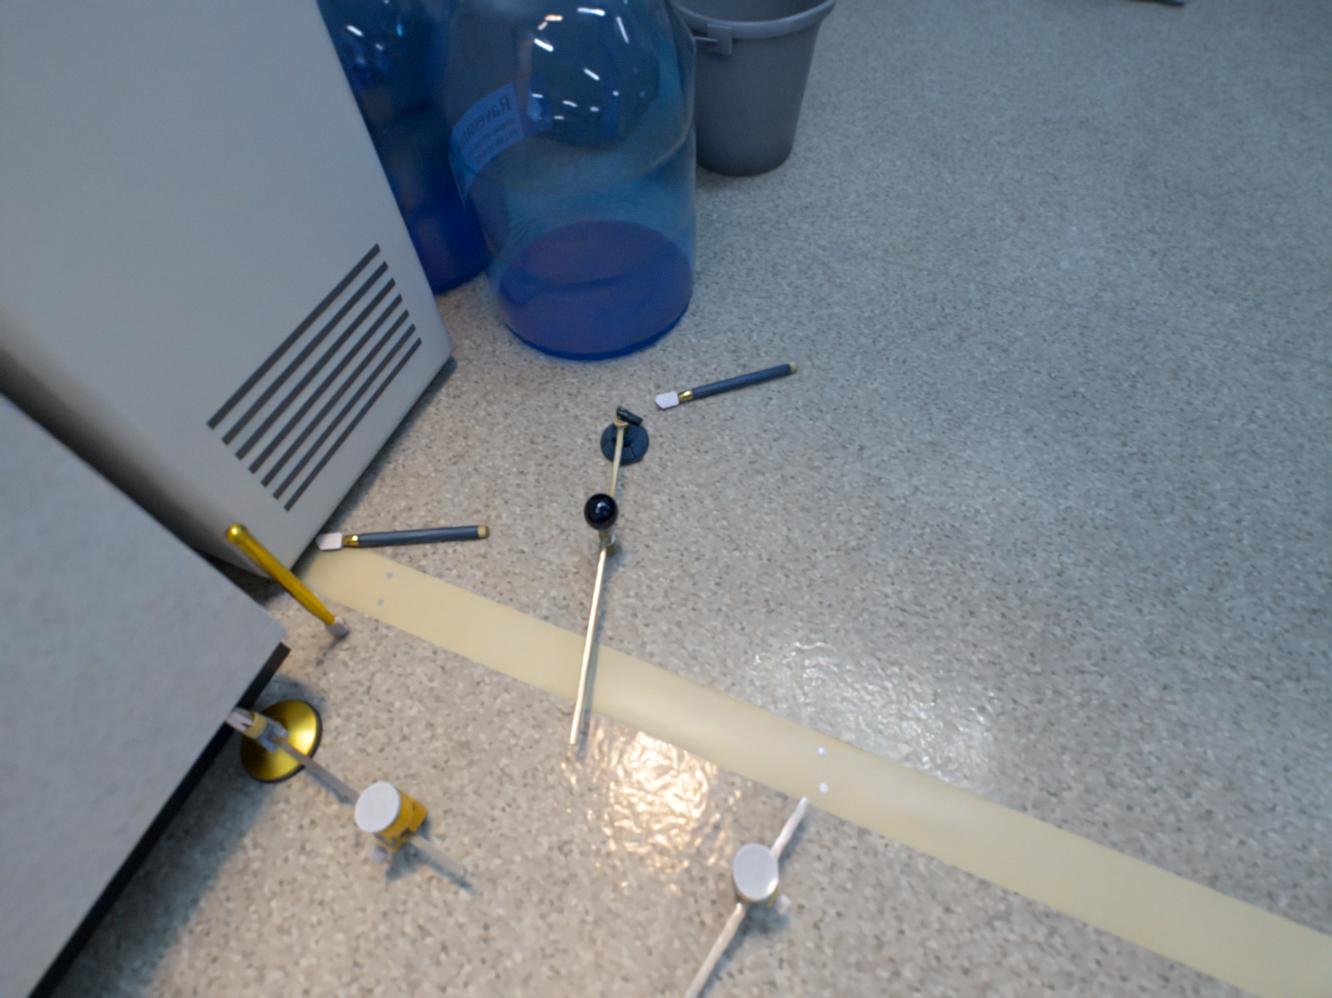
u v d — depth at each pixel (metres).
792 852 0.496
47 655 0.334
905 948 0.463
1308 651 0.571
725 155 0.941
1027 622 0.590
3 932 0.350
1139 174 0.952
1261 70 1.104
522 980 0.457
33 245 0.362
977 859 0.490
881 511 0.656
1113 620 0.590
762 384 0.749
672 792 0.520
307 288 0.540
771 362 0.767
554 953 0.465
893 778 0.521
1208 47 1.150
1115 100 1.062
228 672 0.446
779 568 0.624
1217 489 0.662
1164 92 1.072
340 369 0.597
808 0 0.897
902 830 0.501
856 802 0.512
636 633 0.592
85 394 0.408
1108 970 0.454
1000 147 0.996
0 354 0.381
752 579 0.618
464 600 0.610
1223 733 0.536
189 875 0.496
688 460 0.694
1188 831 0.499
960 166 0.972
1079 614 0.593
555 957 0.464
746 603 0.605
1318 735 0.534
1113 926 0.466
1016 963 0.457
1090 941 0.463
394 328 0.649
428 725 0.552
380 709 0.560
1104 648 0.576
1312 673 0.561
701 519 0.655
